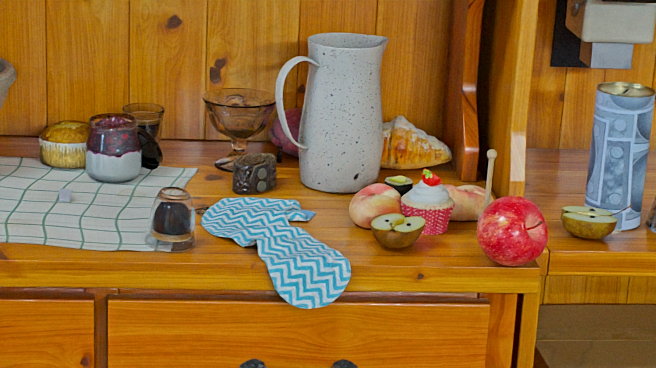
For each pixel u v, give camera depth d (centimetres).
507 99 186.7
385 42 187.6
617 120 175.1
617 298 224.5
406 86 210.7
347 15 206.6
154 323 164.7
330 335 167.1
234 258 163.3
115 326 164.4
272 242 165.6
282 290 162.0
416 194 173.8
